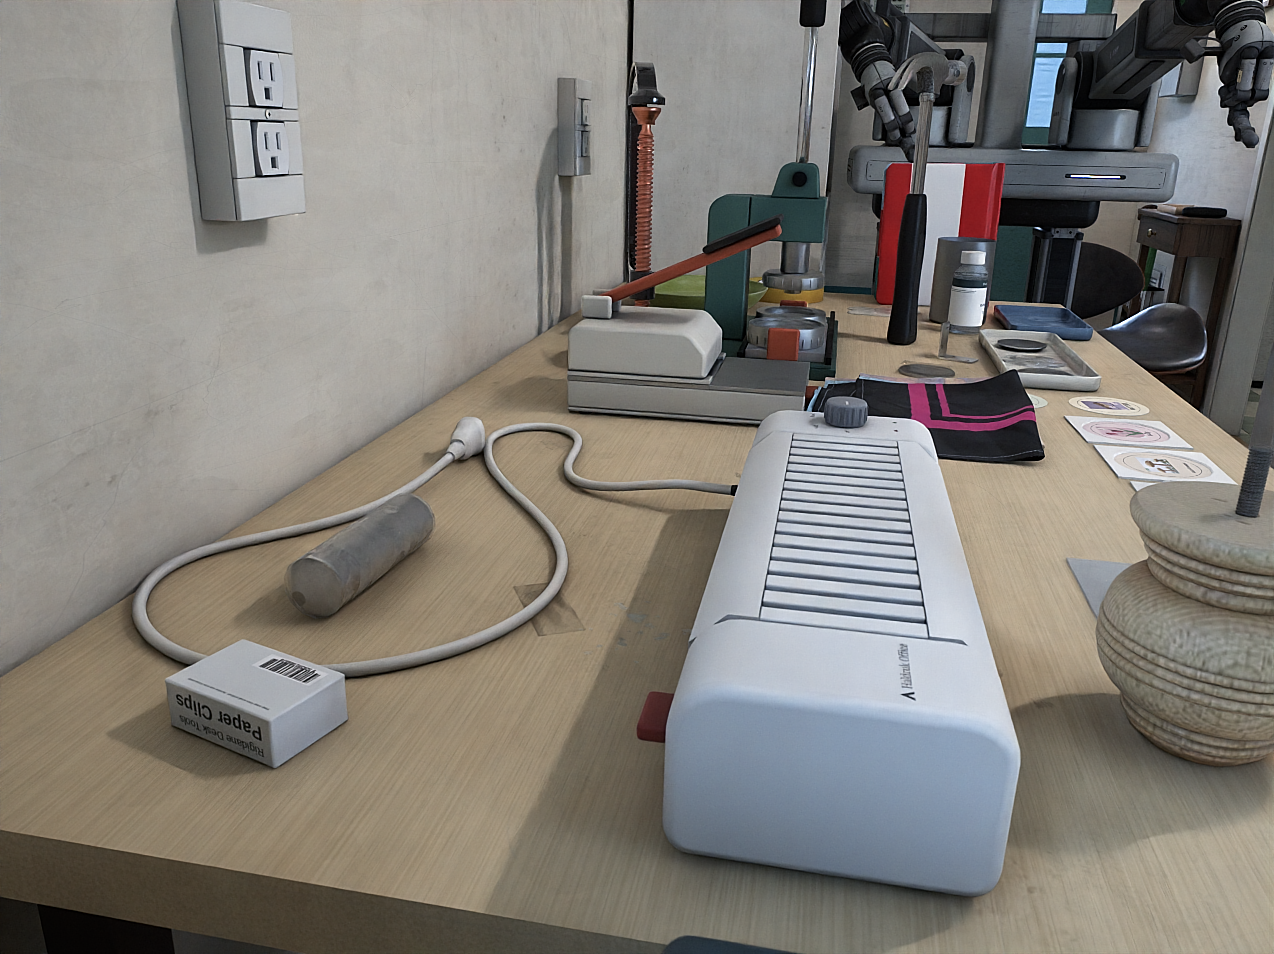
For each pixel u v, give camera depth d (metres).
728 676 0.318
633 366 0.851
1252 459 0.376
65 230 0.468
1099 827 0.360
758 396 0.837
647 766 0.389
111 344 0.505
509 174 1.082
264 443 0.651
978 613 0.393
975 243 1.297
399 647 0.473
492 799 0.367
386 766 0.385
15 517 0.454
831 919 0.314
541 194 1.203
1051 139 1.965
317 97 0.679
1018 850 0.347
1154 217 4.225
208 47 0.535
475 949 0.319
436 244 0.902
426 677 0.448
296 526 0.598
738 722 0.314
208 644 0.472
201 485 0.588
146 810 0.357
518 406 0.894
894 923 0.313
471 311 1.003
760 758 0.317
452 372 0.967
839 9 1.505
